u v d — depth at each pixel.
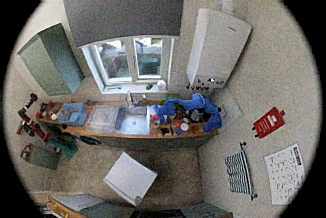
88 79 1.070
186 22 0.651
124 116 1.488
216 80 0.869
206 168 1.411
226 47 0.595
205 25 0.511
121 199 1.226
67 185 1.121
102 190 1.270
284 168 0.253
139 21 0.623
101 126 1.180
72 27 0.510
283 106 0.350
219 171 1.042
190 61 0.913
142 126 1.401
